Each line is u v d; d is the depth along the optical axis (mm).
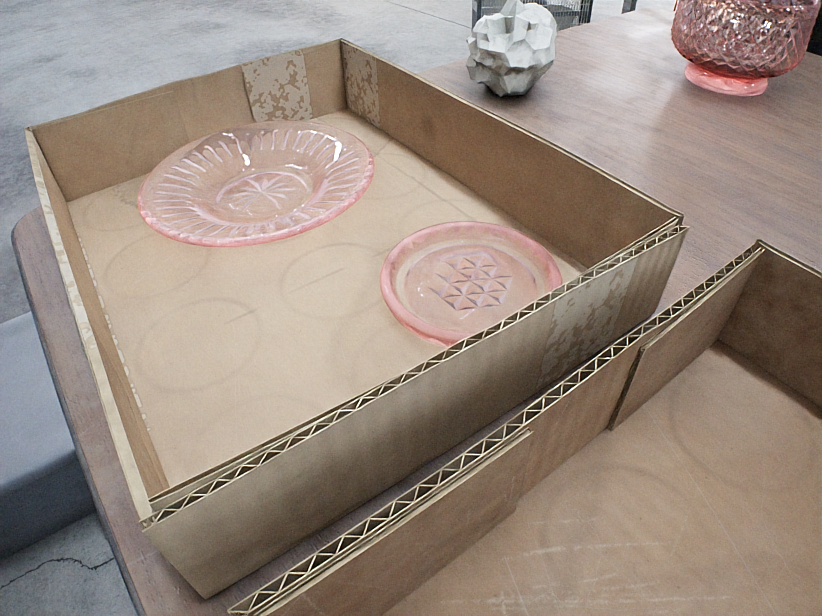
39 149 314
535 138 277
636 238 249
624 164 371
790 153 382
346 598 141
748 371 232
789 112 435
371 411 164
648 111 433
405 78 354
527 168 292
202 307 272
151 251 308
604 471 200
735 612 161
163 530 140
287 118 413
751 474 196
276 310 269
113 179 362
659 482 196
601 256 273
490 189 327
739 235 310
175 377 239
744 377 229
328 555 134
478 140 318
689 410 218
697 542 178
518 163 296
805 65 520
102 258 305
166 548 145
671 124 416
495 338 180
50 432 828
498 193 322
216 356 248
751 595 164
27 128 315
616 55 531
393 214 326
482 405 205
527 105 444
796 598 162
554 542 182
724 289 202
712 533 180
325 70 409
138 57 2822
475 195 339
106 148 348
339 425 159
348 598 141
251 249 306
